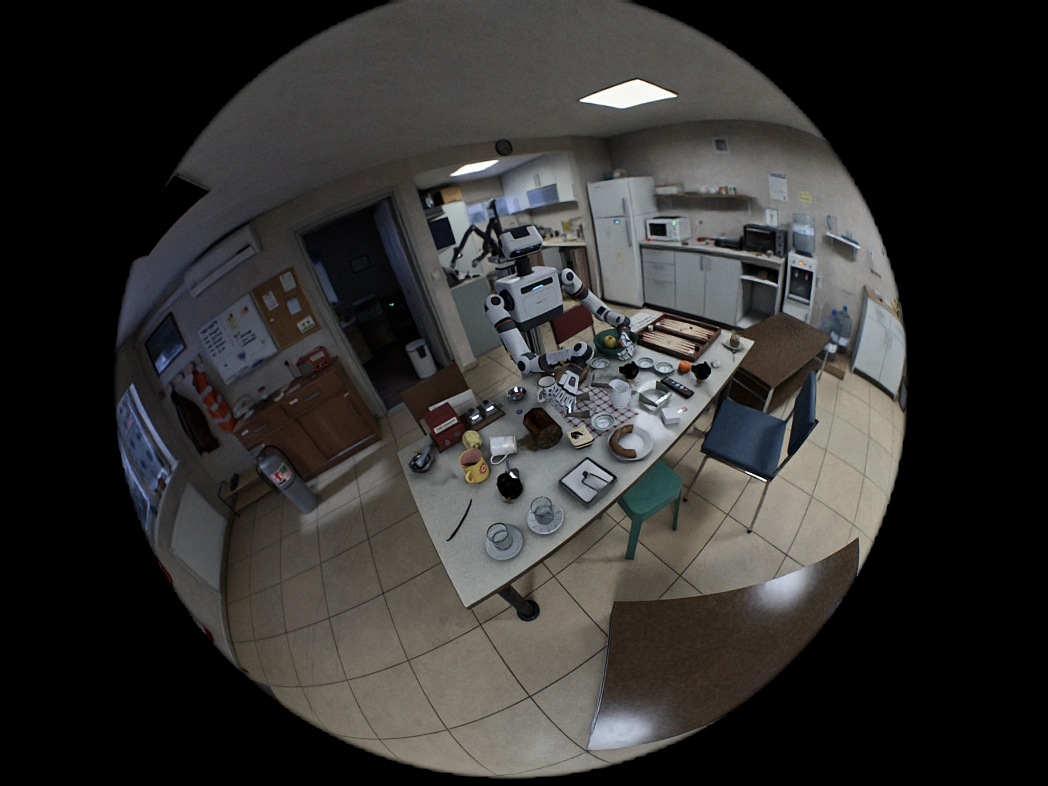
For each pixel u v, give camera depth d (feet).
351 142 4.137
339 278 13.900
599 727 1.245
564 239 13.372
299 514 6.395
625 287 11.405
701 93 3.532
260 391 6.486
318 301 7.113
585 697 2.289
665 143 7.824
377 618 3.863
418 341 10.754
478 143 7.596
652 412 3.465
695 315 9.589
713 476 4.693
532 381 4.756
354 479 7.227
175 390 4.814
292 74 1.075
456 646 3.353
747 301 8.263
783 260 5.687
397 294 14.850
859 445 3.193
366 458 7.892
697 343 4.376
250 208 4.298
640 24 1.233
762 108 2.907
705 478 4.730
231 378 6.192
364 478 7.184
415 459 3.688
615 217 9.851
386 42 1.396
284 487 5.819
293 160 3.496
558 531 2.526
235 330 5.887
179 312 4.473
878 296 2.869
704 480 4.705
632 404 3.692
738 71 1.527
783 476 3.961
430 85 3.000
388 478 7.003
